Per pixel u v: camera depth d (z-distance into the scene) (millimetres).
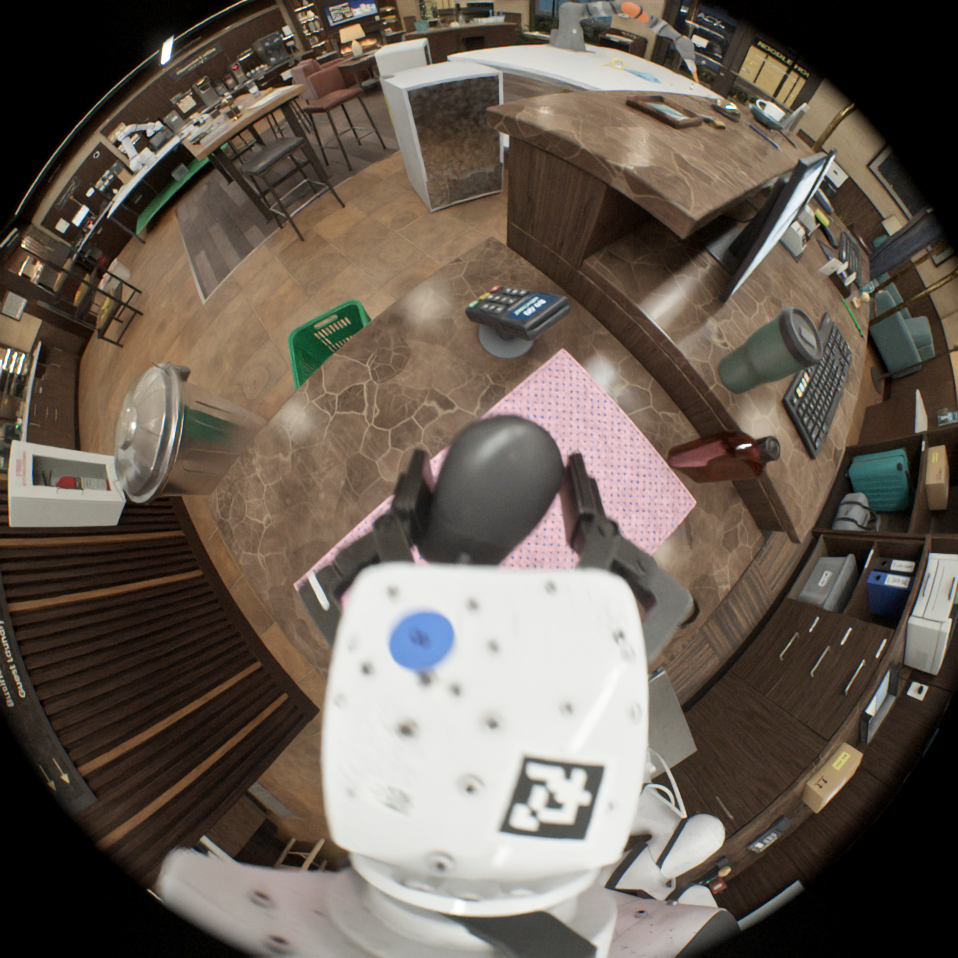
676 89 541
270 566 509
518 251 522
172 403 709
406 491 132
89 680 315
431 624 84
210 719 715
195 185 1873
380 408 517
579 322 507
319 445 519
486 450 134
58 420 1287
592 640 78
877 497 820
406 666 75
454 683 69
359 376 524
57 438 1242
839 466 1144
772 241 268
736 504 461
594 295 462
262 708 994
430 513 157
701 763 695
